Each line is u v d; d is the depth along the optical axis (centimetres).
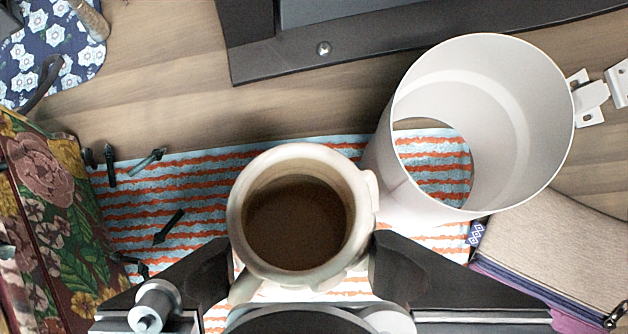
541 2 21.2
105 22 29.9
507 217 23.5
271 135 28.8
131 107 31.7
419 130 25.2
